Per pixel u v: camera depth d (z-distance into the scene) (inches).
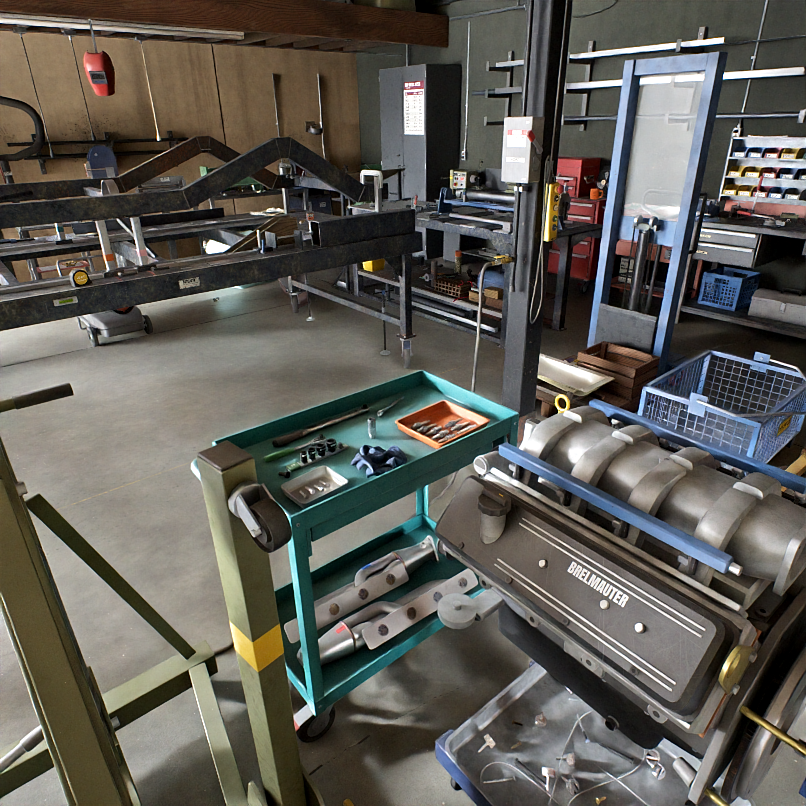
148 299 117.31
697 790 34.70
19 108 233.61
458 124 285.93
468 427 69.53
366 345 187.99
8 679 76.23
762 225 174.97
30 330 207.53
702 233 187.50
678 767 35.94
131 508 109.89
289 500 58.02
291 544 53.84
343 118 340.86
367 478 61.37
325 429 71.33
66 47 248.30
